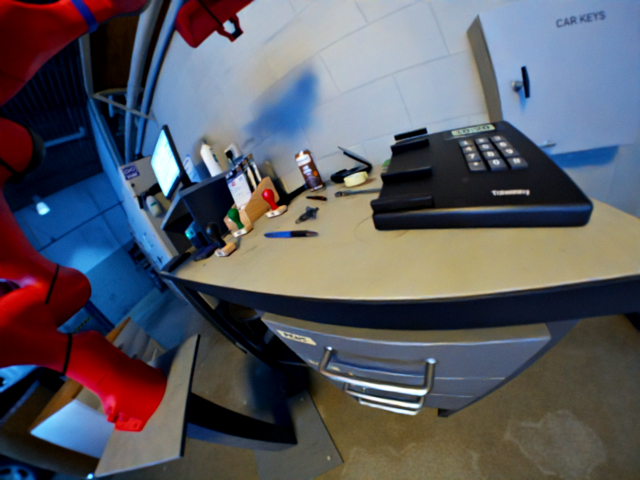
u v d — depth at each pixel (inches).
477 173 4.19
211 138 31.74
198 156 36.90
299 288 5.55
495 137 4.27
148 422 6.57
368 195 11.04
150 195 36.54
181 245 37.38
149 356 32.24
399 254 4.84
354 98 18.16
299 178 29.80
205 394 35.12
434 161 6.02
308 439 20.43
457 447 10.89
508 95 7.61
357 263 5.41
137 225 52.53
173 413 7.38
